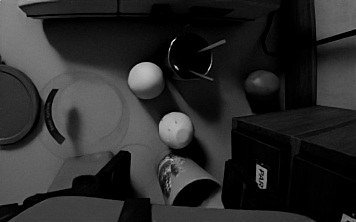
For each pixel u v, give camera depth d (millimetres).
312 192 155
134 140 323
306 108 324
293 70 385
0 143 250
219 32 351
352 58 289
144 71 253
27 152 273
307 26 340
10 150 265
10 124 255
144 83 250
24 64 261
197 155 362
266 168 211
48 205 52
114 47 299
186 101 345
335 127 203
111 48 297
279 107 413
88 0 211
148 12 272
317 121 235
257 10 282
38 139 277
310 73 347
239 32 363
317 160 159
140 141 326
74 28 278
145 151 331
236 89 374
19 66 259
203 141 363
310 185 157
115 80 304
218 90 362
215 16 308
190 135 277
